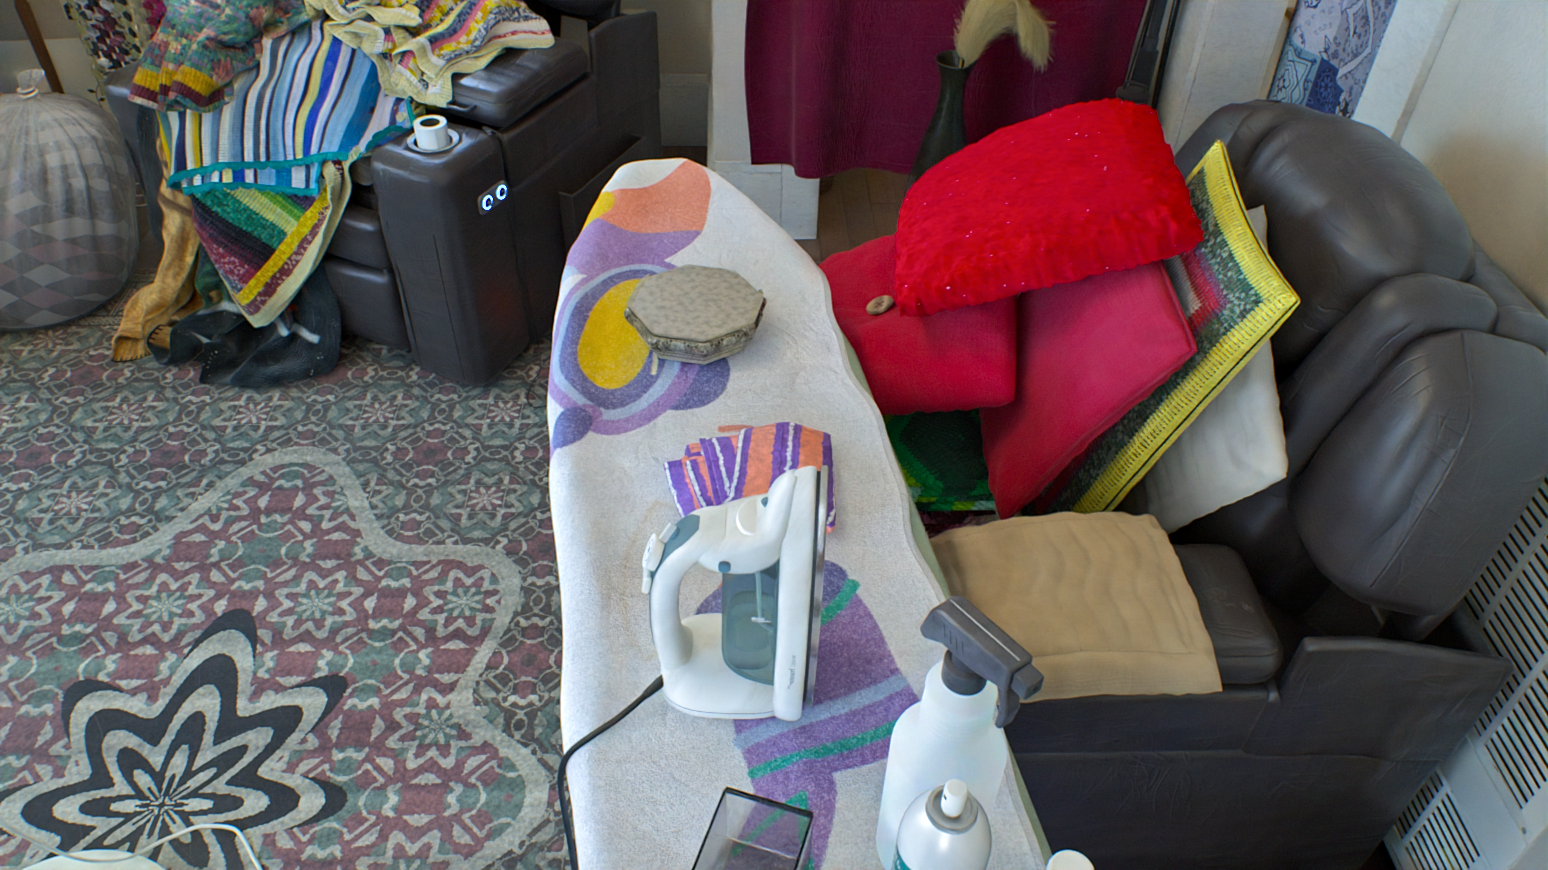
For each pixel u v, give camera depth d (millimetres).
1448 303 1353
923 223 1591
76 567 2343
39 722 2072
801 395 1419
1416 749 1561
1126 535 1441
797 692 1026
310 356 2791
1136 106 1660
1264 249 1412
